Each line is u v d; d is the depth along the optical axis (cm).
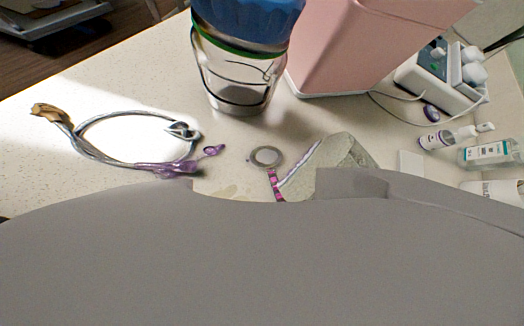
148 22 103.9
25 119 12.4
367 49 16.9
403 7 13.0
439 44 38.7
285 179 17.5
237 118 19.1
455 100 34.8
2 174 11.2
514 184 25.6
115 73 15.8
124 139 14.4
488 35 49.2
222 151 17.2
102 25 89.3
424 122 35.1
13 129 12.0
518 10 42.8
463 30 49.3
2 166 11.3
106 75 15.4
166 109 16.5
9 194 11.0
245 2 7.6
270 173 18.2
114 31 94.2
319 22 14.7
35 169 11.8
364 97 29.9
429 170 30.1
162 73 17.5
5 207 10.8
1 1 69.0
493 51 52.7
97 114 14.2
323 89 22.9
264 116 20.5
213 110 18.3
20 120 12.3
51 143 12.6
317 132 22.9
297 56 19.3
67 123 13.3
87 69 15.0
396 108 32.7
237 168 17.2
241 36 9.4
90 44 87.4
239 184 16.8
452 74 34.7
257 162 17.4
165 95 16.9
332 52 15.7
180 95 17.4
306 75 19.3
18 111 12.4
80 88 14.4
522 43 48.5
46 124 12.8
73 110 13.7
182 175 15.1
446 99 35.1
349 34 14.0
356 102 28.5
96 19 86.9
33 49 74.0
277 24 9.2
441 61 35.4
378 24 13.9
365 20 13.1
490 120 42.0
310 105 24.1
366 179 7.0
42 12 73.4
